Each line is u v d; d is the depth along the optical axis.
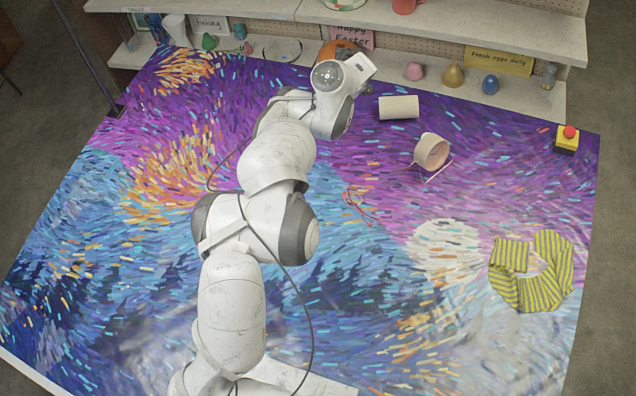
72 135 2.750
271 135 0.875
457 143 1.540
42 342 1.320
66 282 1.421
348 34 2.078
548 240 1.335
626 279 1.962
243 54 2.131
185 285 1.382
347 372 1.214
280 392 0.842
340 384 1.189
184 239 1.461
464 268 1.326
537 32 1.613
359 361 1.226
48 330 1.340
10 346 1.318
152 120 1.728
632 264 1.993
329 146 1.582
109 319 1.345
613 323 1.871
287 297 1.336
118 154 1.664
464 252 1.350
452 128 1.572
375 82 1.705
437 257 1.352
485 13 1.684
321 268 1.371
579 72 2.606
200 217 0.828
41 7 3.633
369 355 1.232
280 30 2.197
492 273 1.306
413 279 1.326
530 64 1.901
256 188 0.827
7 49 3.243
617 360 1.786
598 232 2.097
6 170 2.681
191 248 1.443
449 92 1.946
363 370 1.213
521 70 1.938
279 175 0.824
